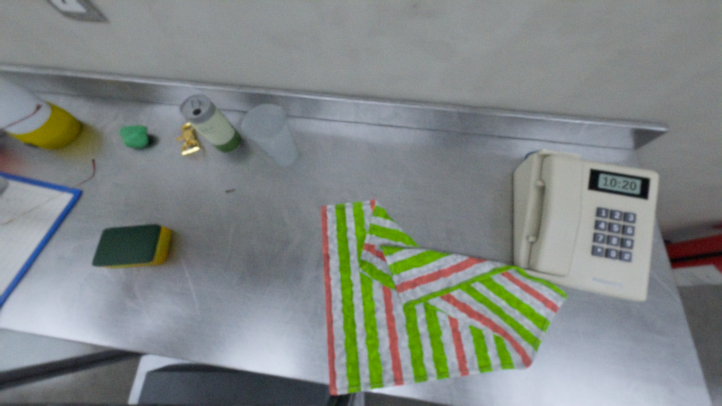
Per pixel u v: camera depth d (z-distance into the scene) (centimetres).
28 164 49.1
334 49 38.2
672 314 37.0
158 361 97.1
